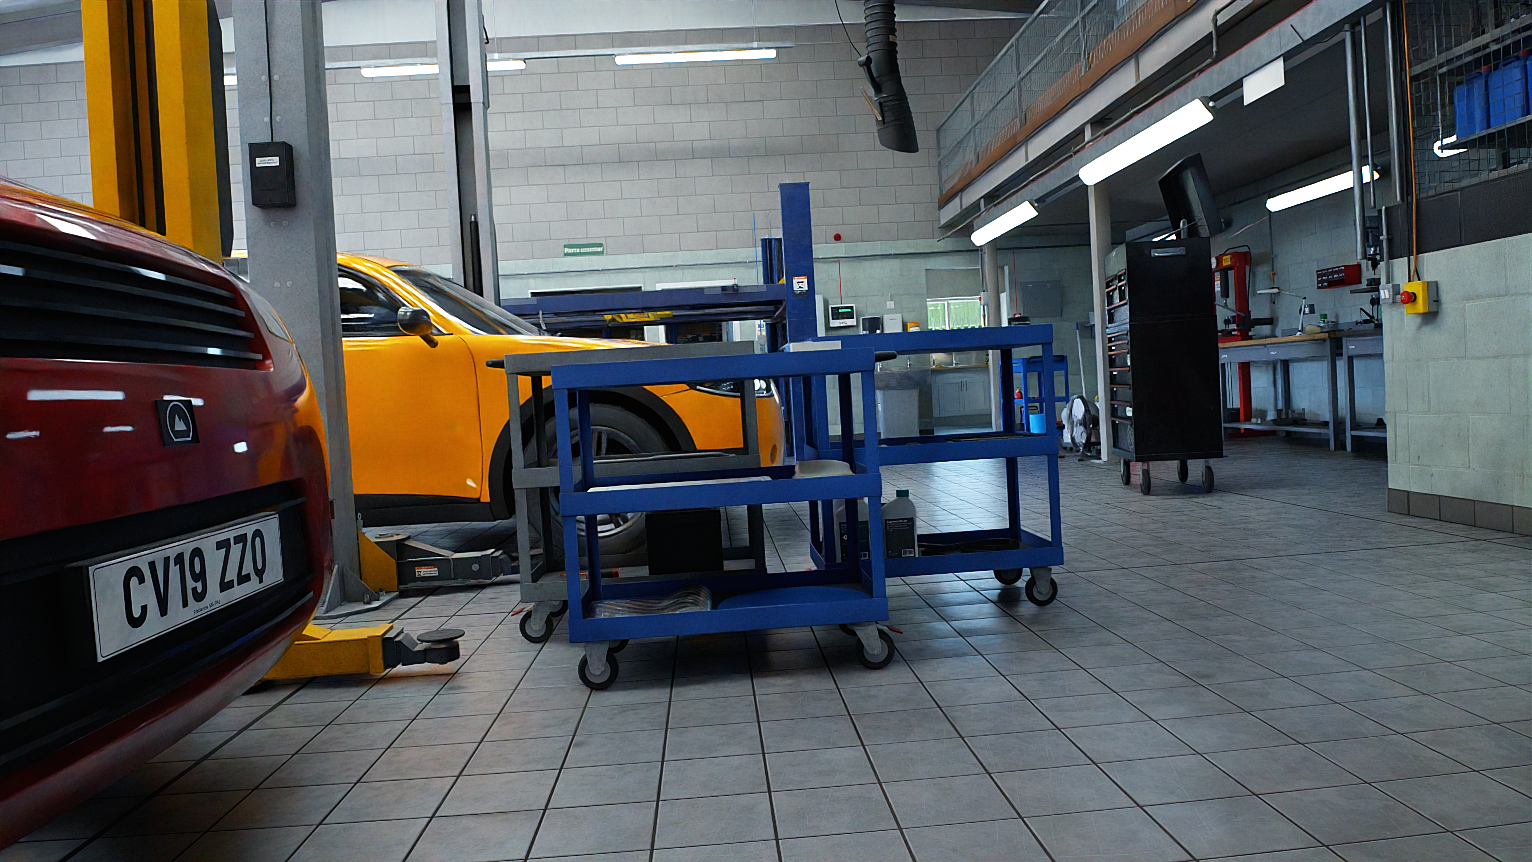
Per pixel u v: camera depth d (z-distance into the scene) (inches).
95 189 107.12
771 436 185.55
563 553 189.32
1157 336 218.77
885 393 487.08
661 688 97.70
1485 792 62.46
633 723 87.58
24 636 42.91
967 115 498.08
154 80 111.03
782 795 70.06
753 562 133.28
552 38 485.08
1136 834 60.57
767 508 242.06
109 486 48.03
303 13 143.89
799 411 313.53
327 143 150.09
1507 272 147.68
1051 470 120.66
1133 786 67.67
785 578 115.11
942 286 632.96
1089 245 501.71
